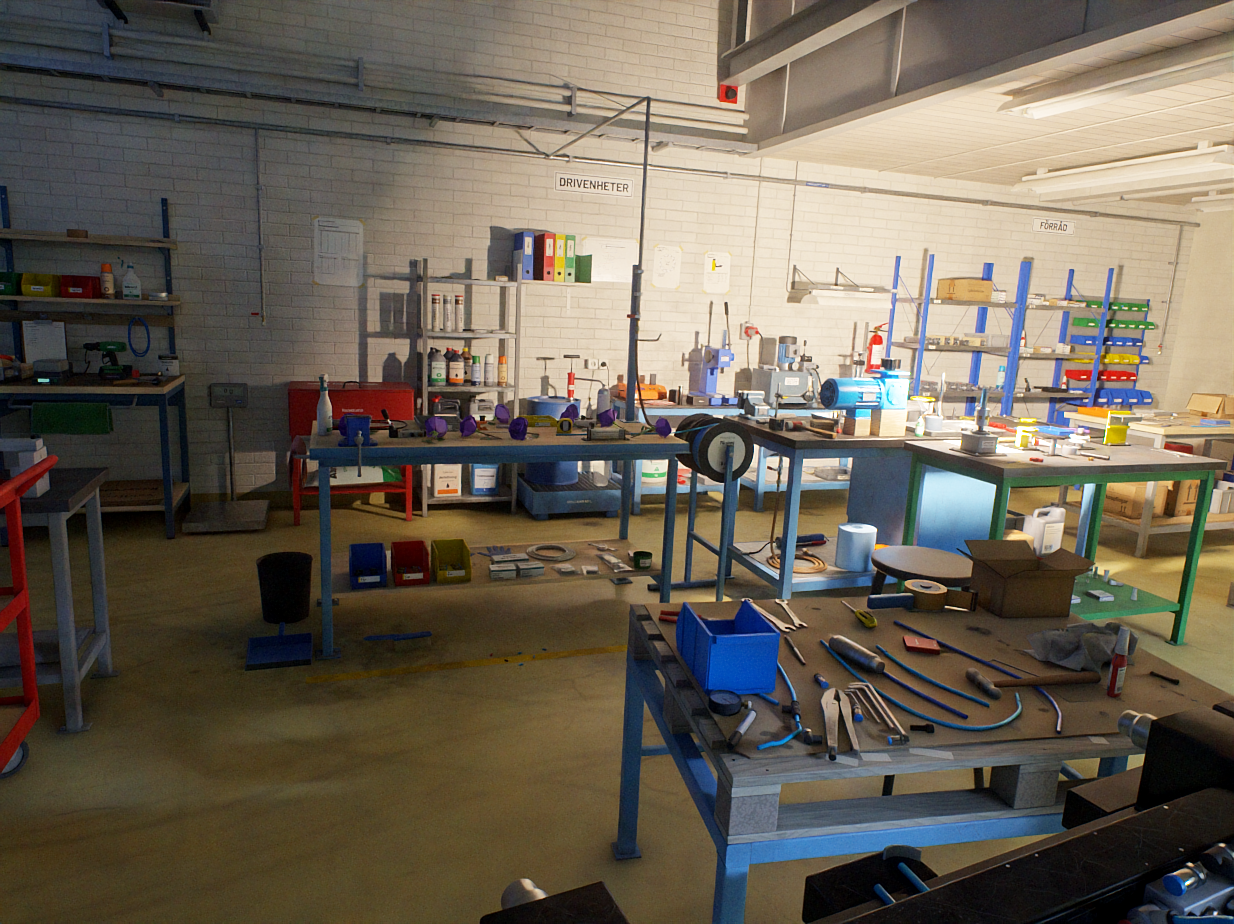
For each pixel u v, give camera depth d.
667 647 1.877
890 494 4.403
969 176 6.656
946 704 1.654
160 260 5.065
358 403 5.117
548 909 0.576
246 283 5.247
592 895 0.591
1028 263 6.699
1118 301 7.680
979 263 7.085
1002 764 1.478
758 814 1.395
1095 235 7.445
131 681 3.069
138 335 5.105
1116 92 3.747
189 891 2.028
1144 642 3.909
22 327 4.831
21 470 2.532
